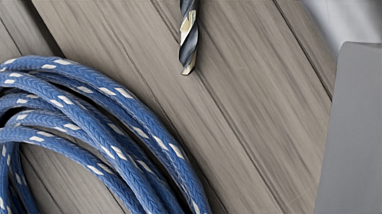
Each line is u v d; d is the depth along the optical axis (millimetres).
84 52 271
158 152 261
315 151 228
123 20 250
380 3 166
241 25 221
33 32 284
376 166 69
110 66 266
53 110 271
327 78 211
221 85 238
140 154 265
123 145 265
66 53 277
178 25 236
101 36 260
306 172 235
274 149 238
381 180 68
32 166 336
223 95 240
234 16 220
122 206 306
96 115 270
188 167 252
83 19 262
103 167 262
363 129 75
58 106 253
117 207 309
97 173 262
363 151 74
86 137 254
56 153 317
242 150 247
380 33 165
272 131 235
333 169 91
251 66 226
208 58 235
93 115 249
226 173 258
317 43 207
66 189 327
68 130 258
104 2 251
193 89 246
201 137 256
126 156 241
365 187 73
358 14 164
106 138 242
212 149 256
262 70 225
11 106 290
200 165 264
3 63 284
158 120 255
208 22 228
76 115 247
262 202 254
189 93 249
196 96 247
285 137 233
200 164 263
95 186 311
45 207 349
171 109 258
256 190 253
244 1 215
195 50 231
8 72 273
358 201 76
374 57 70
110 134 245
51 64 265
